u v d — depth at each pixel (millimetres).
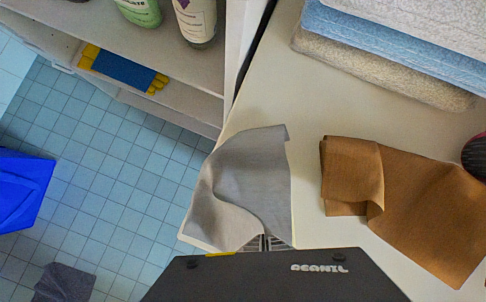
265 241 169
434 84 278
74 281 1048
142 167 1129
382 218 292
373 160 268
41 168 1010
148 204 1111
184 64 431
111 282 1061
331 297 77
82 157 1116
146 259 1082
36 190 975
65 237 1070
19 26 560
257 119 300
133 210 1103
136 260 1078
